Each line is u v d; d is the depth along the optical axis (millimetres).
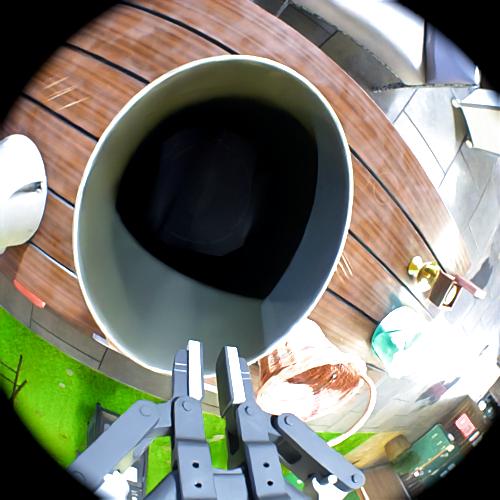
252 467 75
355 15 580
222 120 300
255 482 69
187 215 378
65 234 417
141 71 337
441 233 626
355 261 586
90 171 144
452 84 607
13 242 337
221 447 2178
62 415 1618
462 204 1591
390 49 674
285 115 211
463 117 1289
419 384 2616
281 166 299
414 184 542
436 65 618
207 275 360
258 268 322
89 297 178
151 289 292
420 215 581
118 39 290
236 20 327
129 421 78
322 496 75
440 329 2172
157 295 294
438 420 4290
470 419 3769
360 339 704
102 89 330
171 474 67
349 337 688
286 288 262
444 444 3650
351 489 75
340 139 172
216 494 60
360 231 558
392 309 688
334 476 81
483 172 1532
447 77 600
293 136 232
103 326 189
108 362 1457
